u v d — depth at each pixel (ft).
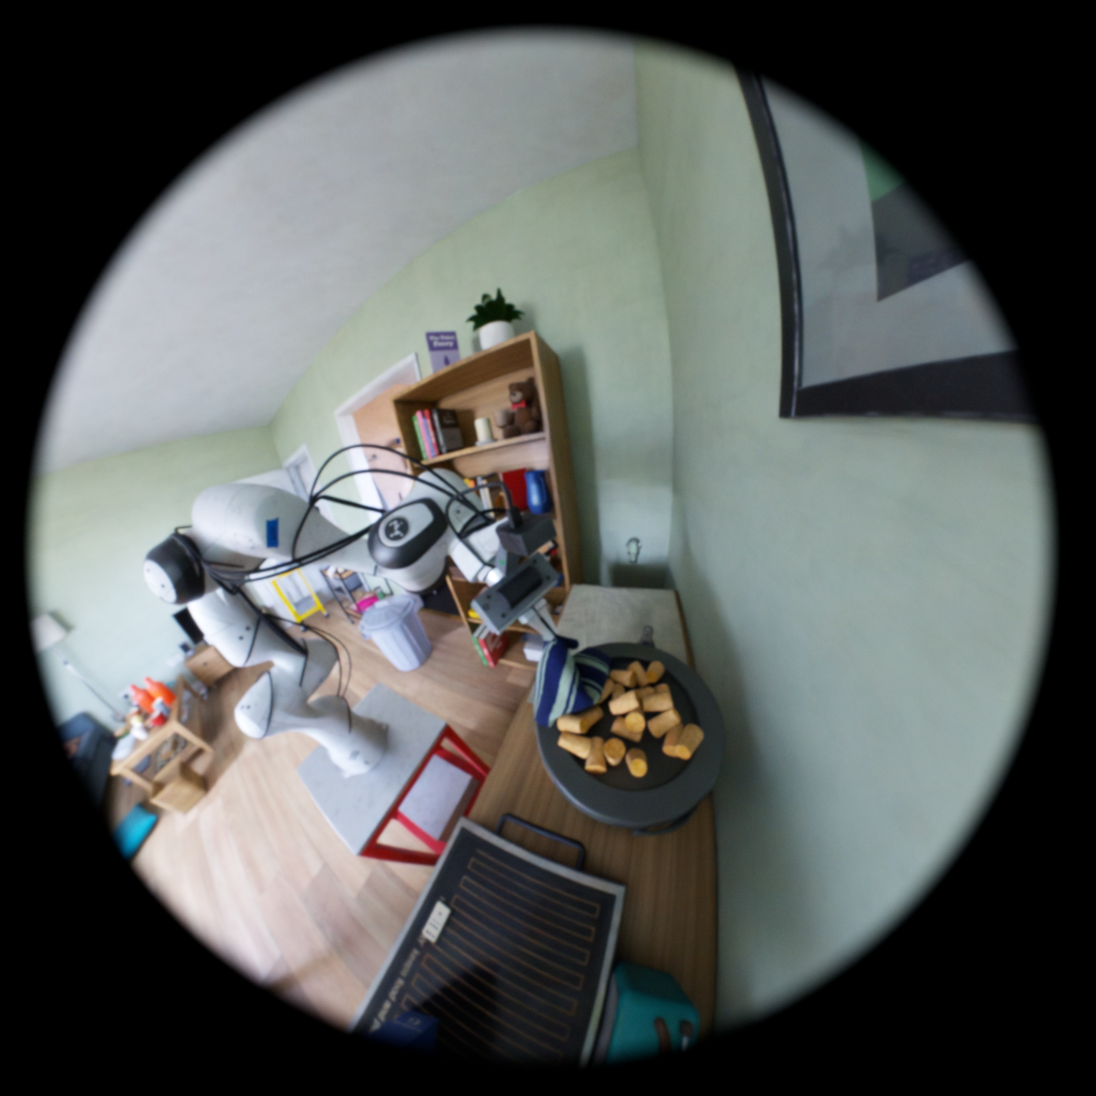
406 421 3.271
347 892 1.407
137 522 3.004
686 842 0.763
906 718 0.198
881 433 0.292
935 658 0.173
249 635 0.931
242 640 0.891
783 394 0.559
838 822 0.247
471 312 2.887
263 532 0.700
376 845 1.062
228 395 3.710
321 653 1.379
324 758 1.521
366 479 5.878
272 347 3.159
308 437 5.816
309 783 1.289
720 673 1.244
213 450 4.966
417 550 0.858
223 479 5.423
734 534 1.209
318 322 3.194
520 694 4.472
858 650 0.358
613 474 3.408
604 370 2.772
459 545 0.960
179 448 3.933
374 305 3.218
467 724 3.953
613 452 3.259
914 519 0.238
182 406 2.888
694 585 2.046
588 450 3.375
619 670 1.079
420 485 0.999
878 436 0.301
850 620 0.399
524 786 1.202
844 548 0.437
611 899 0.564
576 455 3.475
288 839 1.790
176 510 4.074
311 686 1.232
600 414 3.073
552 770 0.729
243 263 1.298
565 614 2.741
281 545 0.772
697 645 1.793
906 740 0.183
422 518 0.878
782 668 0.666
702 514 1.833
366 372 4.010
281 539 0.765
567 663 0.956
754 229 0.455
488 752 3.431
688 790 0.567
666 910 0.520
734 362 0.959
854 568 0.400
